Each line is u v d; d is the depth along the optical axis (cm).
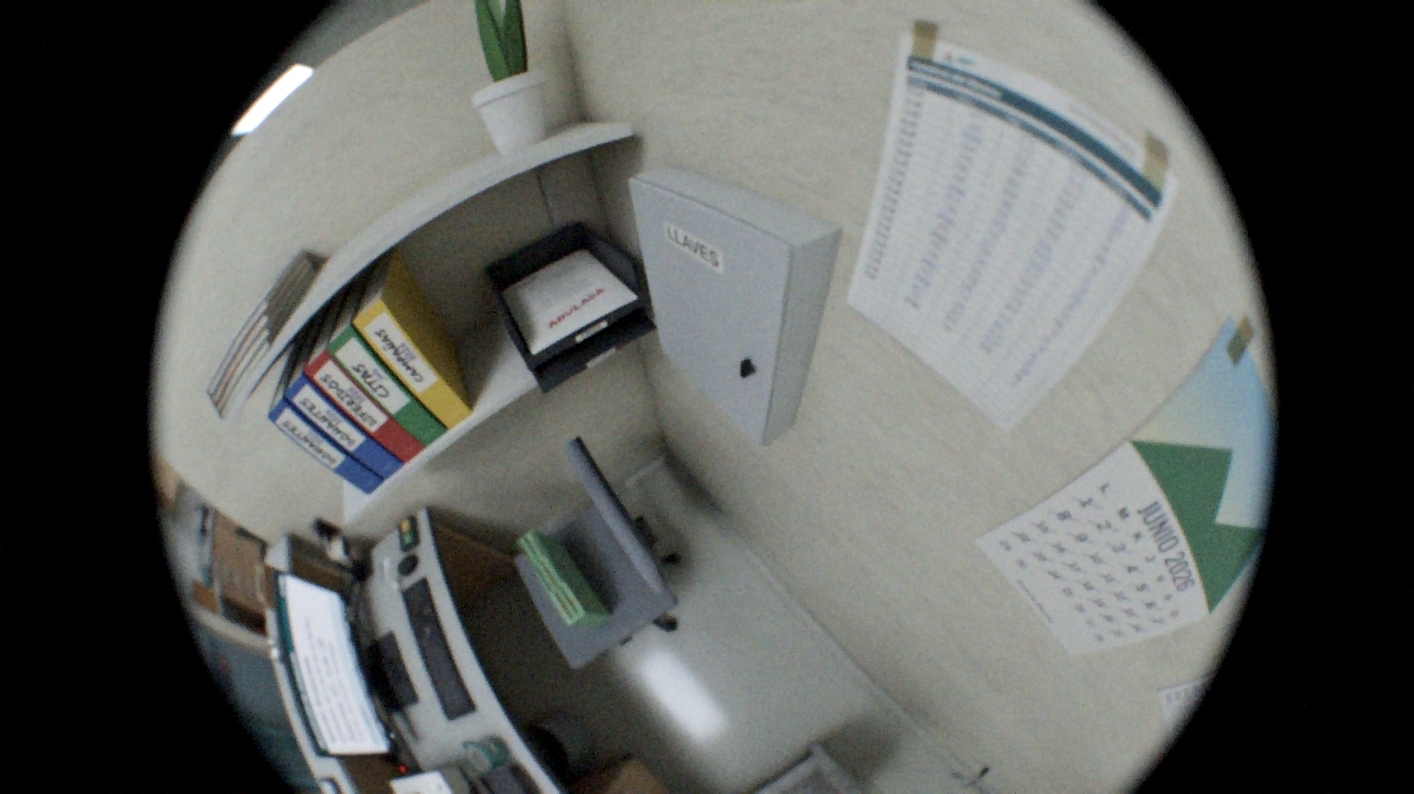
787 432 62.8
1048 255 14.4
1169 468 9.2
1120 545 14.8
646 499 167.1
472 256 60.2
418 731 45.5
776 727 105.1
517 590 140.3
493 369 63.5
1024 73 7.0
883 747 92.4
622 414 135.1
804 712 108.1
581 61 39.4
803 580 109.7
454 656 62.9
